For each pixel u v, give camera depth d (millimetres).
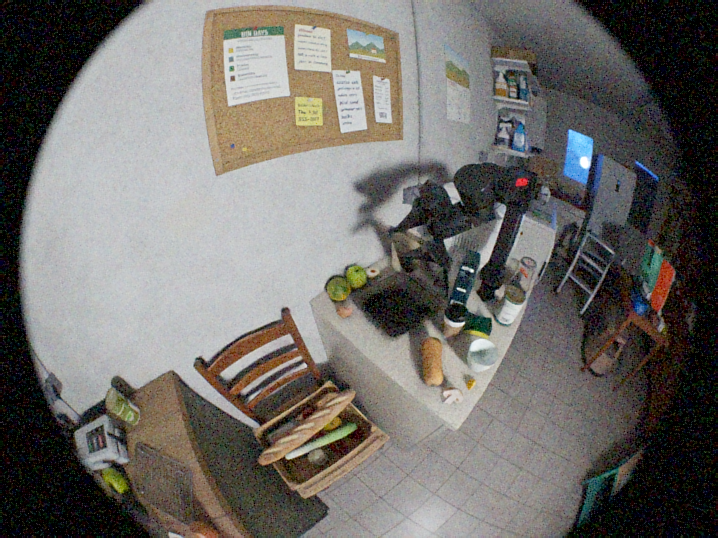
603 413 555
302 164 506
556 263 2129
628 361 725
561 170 2078
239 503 222
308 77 380
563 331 1332
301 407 703
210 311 486
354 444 626
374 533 457
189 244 388
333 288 688
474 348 489
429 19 447
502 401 1025
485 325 556
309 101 416
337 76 421
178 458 219
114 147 163
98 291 221
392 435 827
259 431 573
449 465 769
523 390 1041
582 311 1342
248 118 351
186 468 205
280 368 772
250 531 141
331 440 590
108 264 236
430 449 876
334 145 524
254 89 319
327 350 869
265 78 319
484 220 332
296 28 273
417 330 602
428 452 862
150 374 373
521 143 1109
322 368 980
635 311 499
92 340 204
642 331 828
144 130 204
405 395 474
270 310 633
